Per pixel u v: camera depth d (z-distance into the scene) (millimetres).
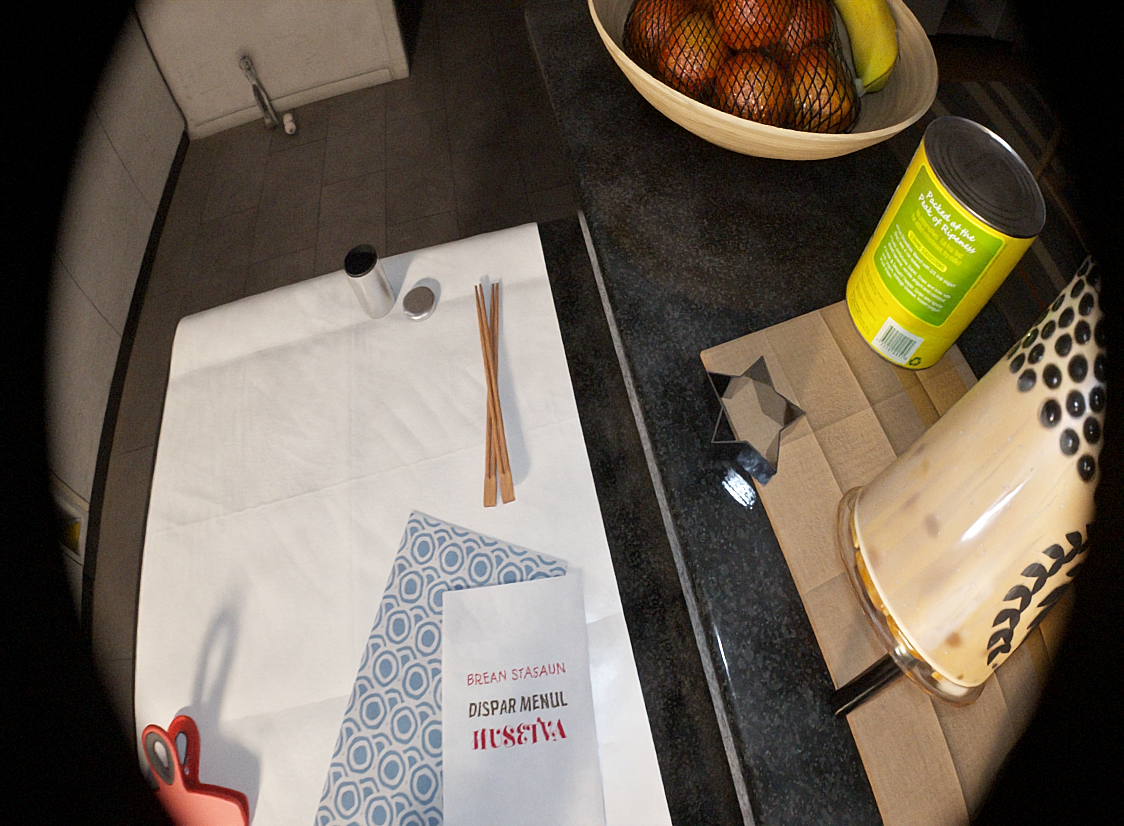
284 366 536
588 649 408
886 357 289
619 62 329
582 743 375
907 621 176
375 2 2072
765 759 205
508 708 386
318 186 2013
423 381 526
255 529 453
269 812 347
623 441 493
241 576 433
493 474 471
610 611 422
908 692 210
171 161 1974
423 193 1973
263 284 1778
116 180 1575
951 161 224
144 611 414
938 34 2636
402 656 404
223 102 2152
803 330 301
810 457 264
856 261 332
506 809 354
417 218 1910
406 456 488
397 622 417
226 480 476
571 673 398
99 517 1352
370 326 557
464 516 460
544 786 362
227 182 2055
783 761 204
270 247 1863
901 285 258
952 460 170
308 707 386
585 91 420
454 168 2038
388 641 409
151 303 1755
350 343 545
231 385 526
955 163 223
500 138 2121
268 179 2049
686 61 304
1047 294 1728
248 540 449
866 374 287
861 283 291
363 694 389
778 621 231
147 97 1798
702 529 252
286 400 517
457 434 498
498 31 2533
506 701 388
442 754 372
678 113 315
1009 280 1755
